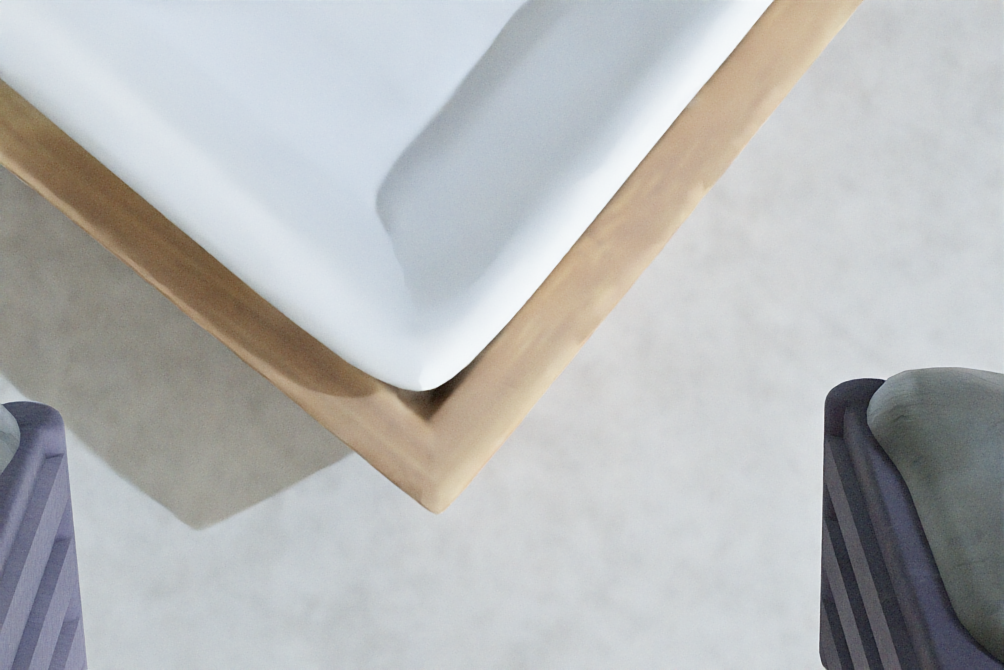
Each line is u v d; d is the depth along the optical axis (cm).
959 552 12.3
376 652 31.2
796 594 31.7
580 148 27.5
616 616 31.5
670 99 27.6
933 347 32.4
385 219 29.3
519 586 31.5
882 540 12.8
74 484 31.3
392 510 31.5
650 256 28.6
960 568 12.2
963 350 32.4
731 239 32.5
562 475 31.8
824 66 33.0
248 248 27.0
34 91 27.2
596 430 31.9
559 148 27.7
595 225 28.6
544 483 31.7
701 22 27.7
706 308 32.3
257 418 31.6
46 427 13.9
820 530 31.9
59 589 13.8
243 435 31.6
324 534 31.4
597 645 31.4
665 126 27.7
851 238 32.6
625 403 32.0
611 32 29.0
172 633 31.1
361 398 28.1
